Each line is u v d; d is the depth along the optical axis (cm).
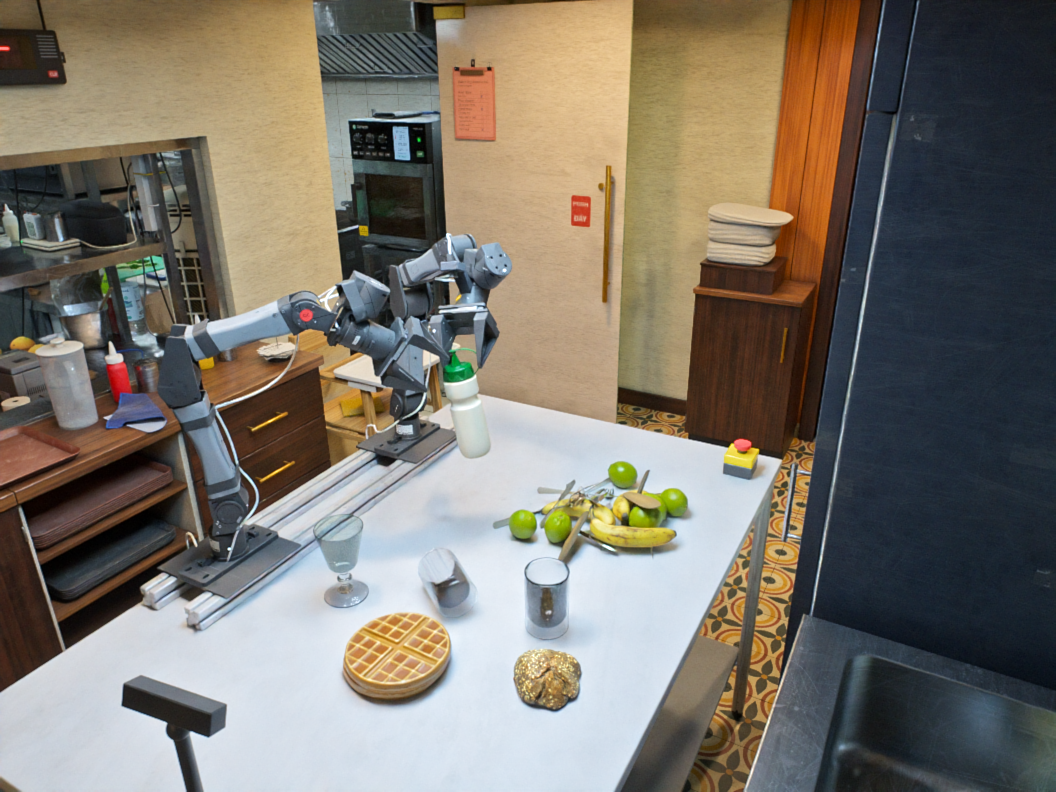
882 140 106.5
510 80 349.8
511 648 133.1
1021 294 104.6
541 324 387.5
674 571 152.7
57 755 113.3
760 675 241.3
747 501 176.7
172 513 237.7
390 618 134.9
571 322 378.6
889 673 122.7
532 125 352.2
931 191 105.6
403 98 476.6
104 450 199.6
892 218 109.0
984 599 121.6
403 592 147.4
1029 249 102.4
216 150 251.9
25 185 318.9
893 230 109.5
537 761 111.5
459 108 366.2
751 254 339.2
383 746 114.2
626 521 169.5
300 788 107.8
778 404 352.7
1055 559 114.3
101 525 207.1
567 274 370.3
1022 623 120.0
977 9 96.3
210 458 139.2
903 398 116.9
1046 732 113.6
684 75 357.5
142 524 235.0
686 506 168.5
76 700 123.1
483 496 179.8
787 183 350.7
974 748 120.1
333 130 511.7
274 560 149.5
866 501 125.3
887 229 109.9
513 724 117.8
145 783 108.8
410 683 121.0
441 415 221.3
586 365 383.0
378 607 143.4
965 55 98.5
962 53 98.5
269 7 259.9
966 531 119.2
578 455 198.1
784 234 359.1
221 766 111.3
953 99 100.7
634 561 155.9
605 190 340.2
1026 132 98.2
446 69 363.6
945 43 99.0
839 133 333.3
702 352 362.0
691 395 372.5
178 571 145.0
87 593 208.9
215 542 146.3
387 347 141.9
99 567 215.0
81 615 228.0
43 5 198.7
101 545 224.9
